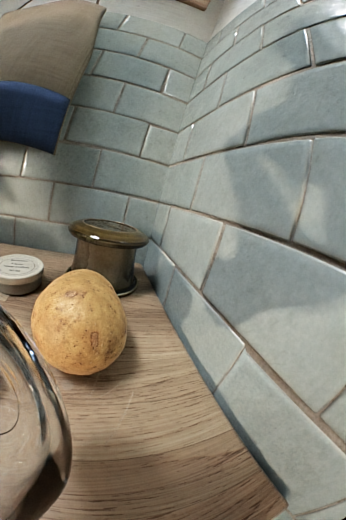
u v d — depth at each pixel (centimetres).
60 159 27.1
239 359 12.0
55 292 9.6
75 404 8.5
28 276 16.8
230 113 16.8
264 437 7.4
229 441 8.0
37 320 8.6
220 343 14.5
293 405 6.9
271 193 11.7
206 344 16.2
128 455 6.2
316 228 8.3
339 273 6.8
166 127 31.5
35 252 28.1
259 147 12.8
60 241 32.2
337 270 6.9
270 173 11.8
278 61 9.2
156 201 36.5
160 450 7.0
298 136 9.3
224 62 18.1
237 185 15.3
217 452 7.1
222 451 7.2
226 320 14.6
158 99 28.7
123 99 26.7
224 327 14.5
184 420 9.6
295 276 9.4
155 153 32.8
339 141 6.4
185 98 30.1
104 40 19.0
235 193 15.5
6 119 15.6
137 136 30.5
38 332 8.3
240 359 12.0
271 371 9.4
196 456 6.8
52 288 10.0
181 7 17.7
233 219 15.4
